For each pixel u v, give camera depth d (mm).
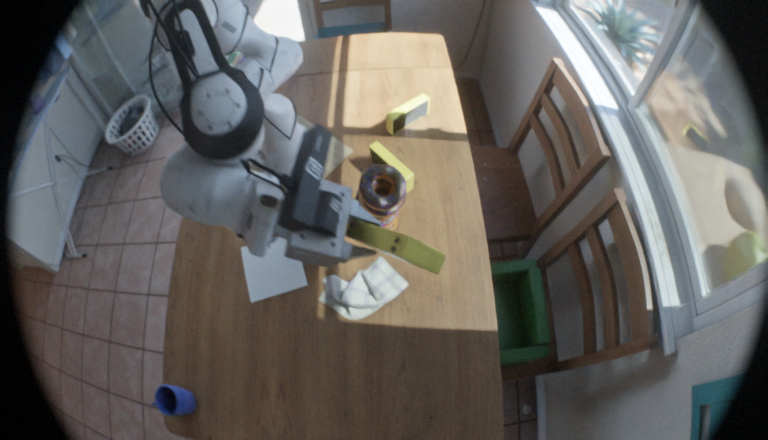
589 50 961
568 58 956
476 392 752
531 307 956
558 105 1155
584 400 968
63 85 1576
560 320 1236
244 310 850
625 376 751
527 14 1252
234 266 903
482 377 767
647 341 589
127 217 1856
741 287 406
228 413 730
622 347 678
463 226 936
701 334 469
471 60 2077
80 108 1871
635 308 669
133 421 1300
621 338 803
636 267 683
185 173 399
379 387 766
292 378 776
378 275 870
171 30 324
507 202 1300
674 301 600
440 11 1734
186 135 336
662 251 655
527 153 1539
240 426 717
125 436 1249
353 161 1035
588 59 953
